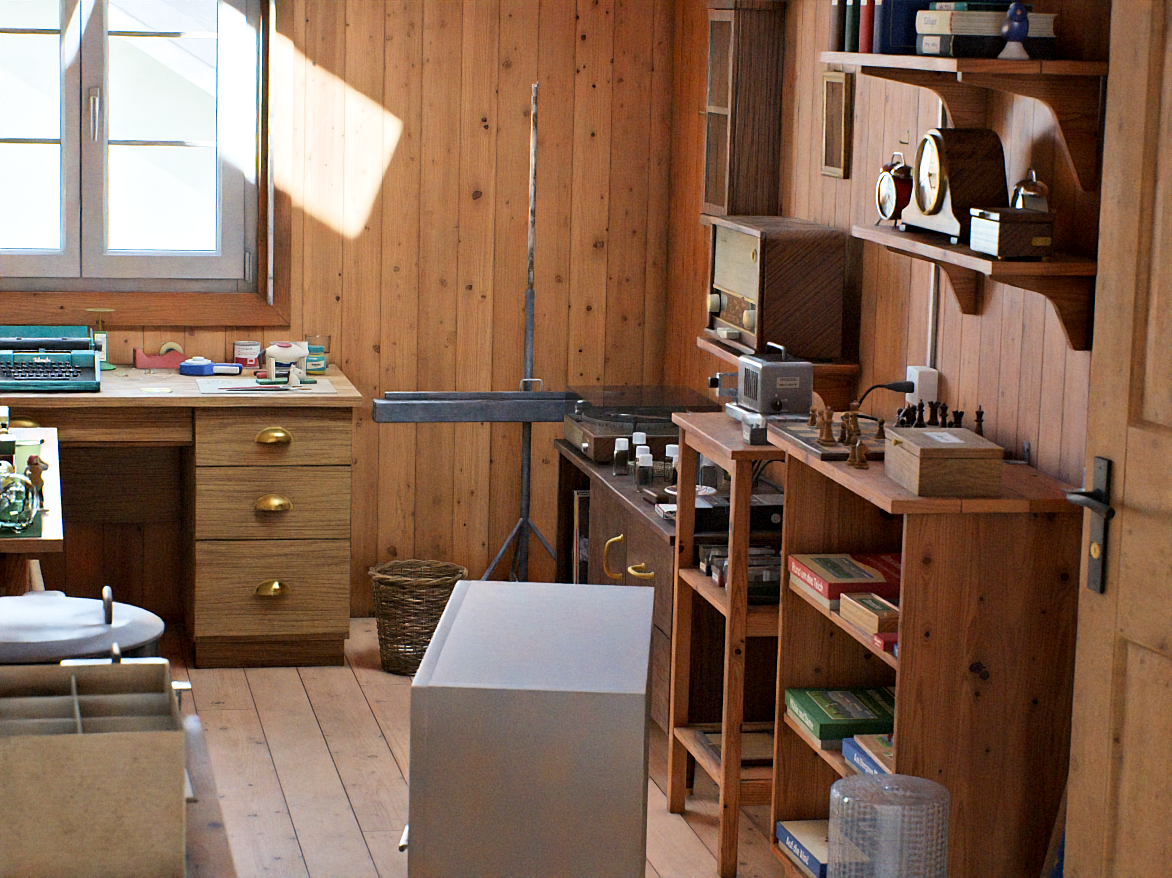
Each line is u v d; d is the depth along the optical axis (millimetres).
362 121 7614
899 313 5737
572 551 7280
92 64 7439
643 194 7811
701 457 6572
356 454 7761
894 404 5773
